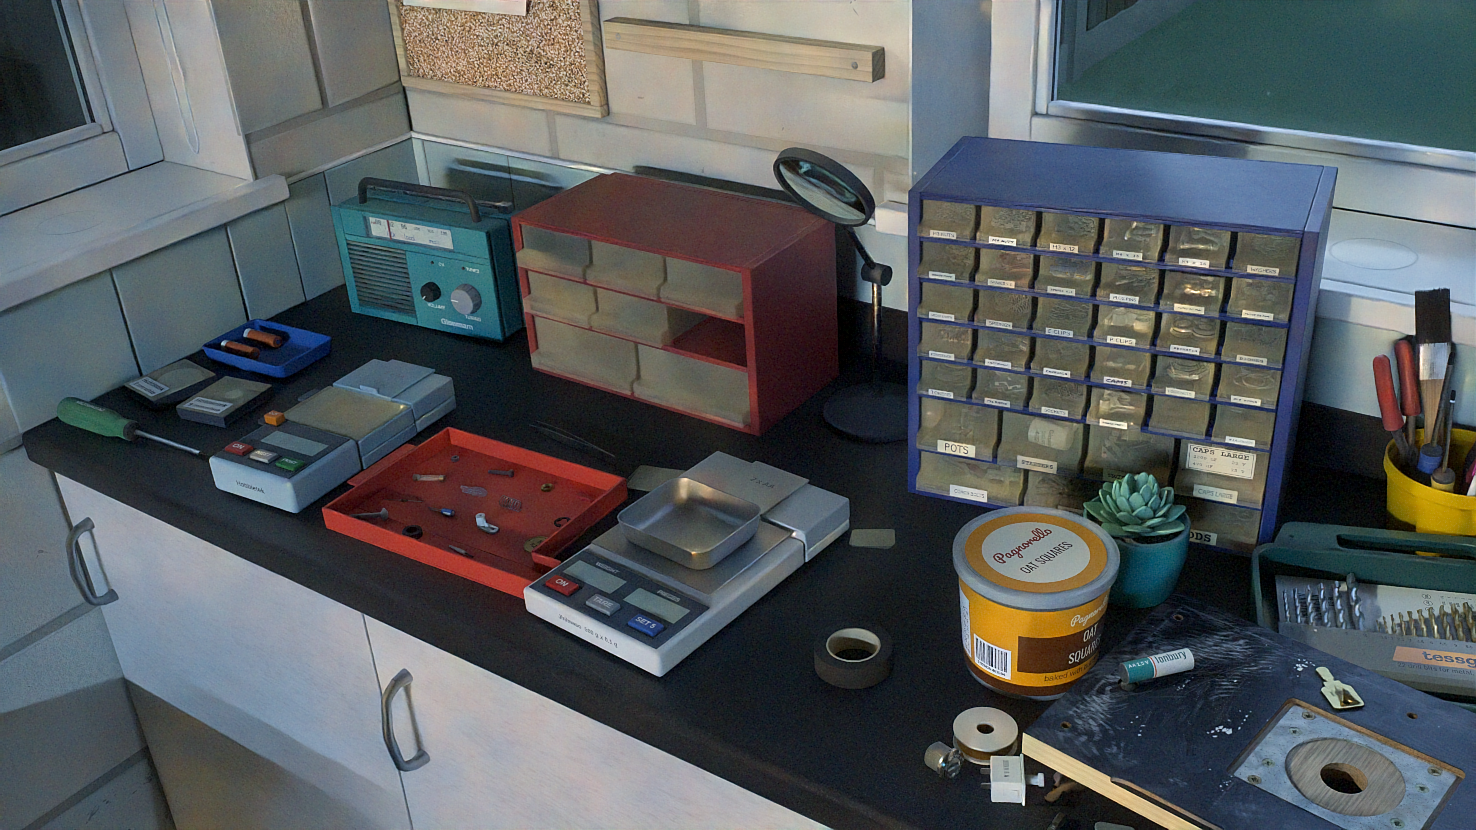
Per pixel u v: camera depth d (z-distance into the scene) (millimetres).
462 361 1580
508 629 1140
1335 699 927
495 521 1278
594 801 1177
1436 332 1148
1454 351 1177
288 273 1719
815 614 1134
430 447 1382
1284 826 836
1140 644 991
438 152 1811
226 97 1613
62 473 1469
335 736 1408
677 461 1359
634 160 1631
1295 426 1197
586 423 1436
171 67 1650
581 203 1486
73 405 1473
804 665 1079
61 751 1627
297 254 1723
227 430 1467
